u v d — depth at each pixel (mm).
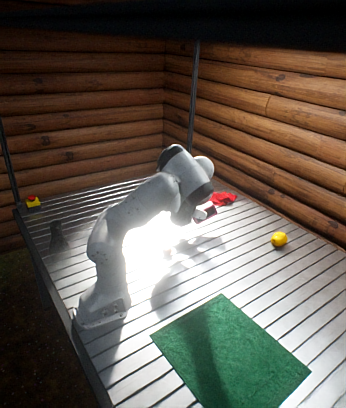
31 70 2237
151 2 250
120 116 2785
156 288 1266
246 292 1273
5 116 2303
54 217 1695
